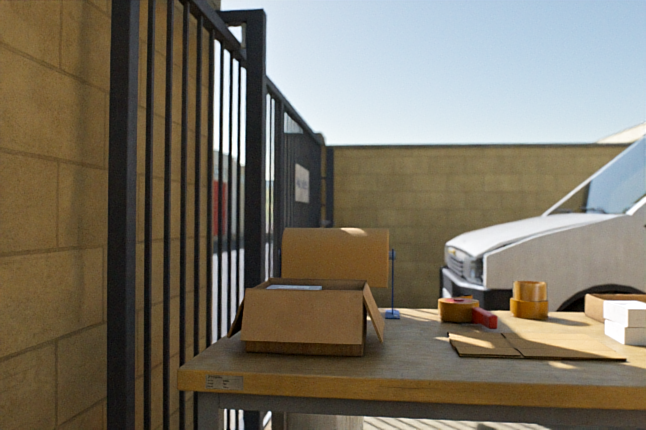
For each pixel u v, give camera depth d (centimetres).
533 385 90.1
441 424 283.5
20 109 107.1
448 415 94.6
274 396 98.6
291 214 353.6
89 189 133.0
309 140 441.0
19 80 106.7
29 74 109.7
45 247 115.6
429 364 102.1
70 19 123.9
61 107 121.0
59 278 120.7
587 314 152.5
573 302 316.1
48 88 116.1
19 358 107.1
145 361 142.2
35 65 111.6
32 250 111.3
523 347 112.8
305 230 156.3
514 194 609.2
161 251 176.2
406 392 92.7
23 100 108.0
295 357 106.9
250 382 96.1
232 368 98.5
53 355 118.4
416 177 623.1
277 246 309.8
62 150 121.6
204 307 218.1
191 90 202.2
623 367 99.6
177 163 189.3
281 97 309.3
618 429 274.7
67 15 122.6
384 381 93.1
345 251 150.8
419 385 92.4
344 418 175.1
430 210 620.7
